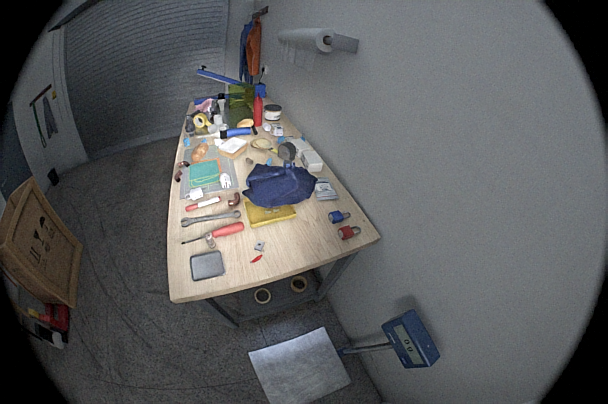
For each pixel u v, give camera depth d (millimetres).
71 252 817
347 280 985
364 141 676
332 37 532
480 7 130
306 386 782
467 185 353
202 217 590
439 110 376
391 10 358
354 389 820
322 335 1035
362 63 564
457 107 326
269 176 697
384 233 672
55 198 1192
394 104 505
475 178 329
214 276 461
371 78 553
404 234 580
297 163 879
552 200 142
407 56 397
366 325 864
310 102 975
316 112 943
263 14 1352
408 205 548
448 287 424
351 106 690
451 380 337
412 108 451
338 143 832
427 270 500
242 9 1647
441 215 439
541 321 114
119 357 586
